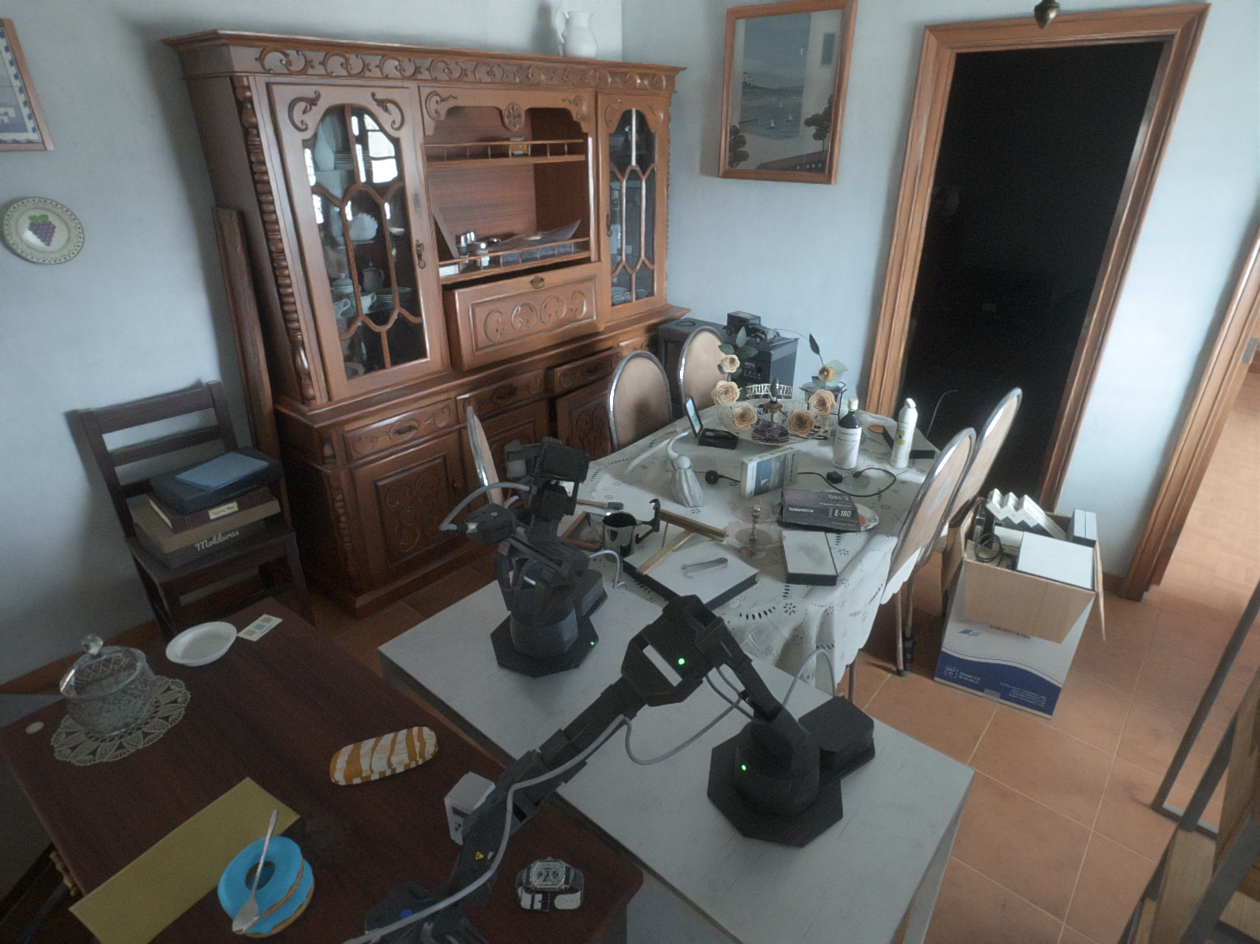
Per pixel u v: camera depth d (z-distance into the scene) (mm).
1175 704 2354
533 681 1315
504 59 2619
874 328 3198
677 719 1231
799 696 1280
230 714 1200
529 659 1355
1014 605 2184
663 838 1028
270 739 1151
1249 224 2269
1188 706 2346
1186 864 1349
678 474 2095
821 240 3222
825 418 2391
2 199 1998
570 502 860
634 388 2496
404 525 2772
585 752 766
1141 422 2645
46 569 2338
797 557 1742
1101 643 2628
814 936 904
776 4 2965
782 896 951
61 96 2029
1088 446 2789
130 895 917
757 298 3543
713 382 2880
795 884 966
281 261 2246
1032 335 6356
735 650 891
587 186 3153
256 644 1360
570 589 883
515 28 3080
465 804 921
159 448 2419
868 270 3127
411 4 2709
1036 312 6244
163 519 2274
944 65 2719
